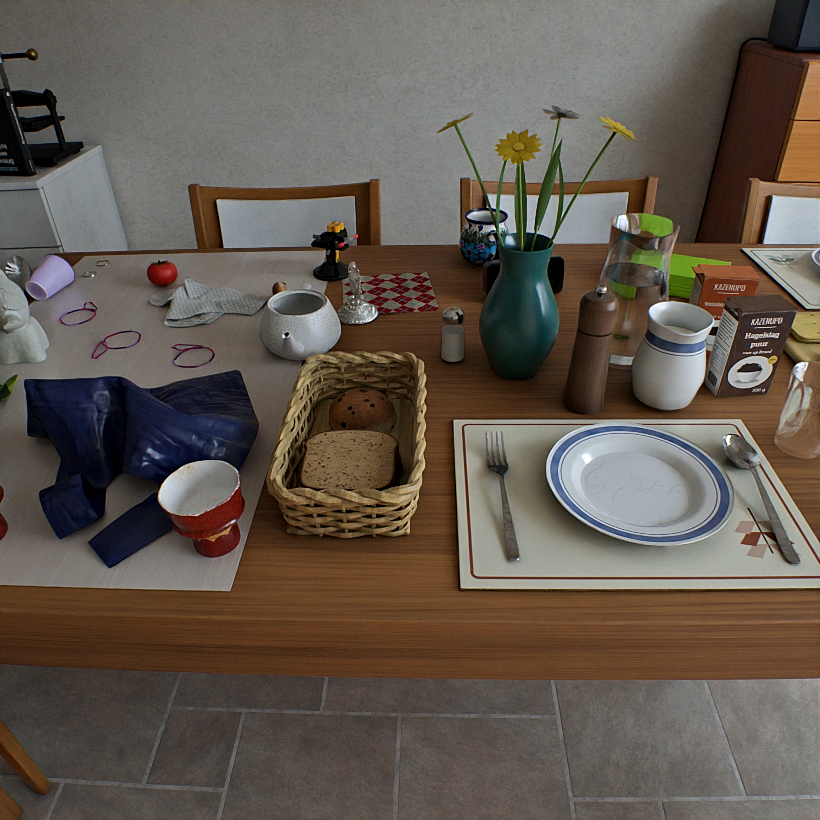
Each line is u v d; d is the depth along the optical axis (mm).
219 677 1395
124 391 765
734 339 841
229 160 2197
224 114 2108
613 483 742
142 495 762
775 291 1172
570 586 632
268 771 1225
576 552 667
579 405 865
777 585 622
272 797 1185
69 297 1232
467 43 1959
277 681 1384
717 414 865
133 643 683
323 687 1371
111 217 2264
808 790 1156
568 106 2055
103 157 2199
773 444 809
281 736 1283
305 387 851
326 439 758
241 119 2116
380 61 1999
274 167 2207
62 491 712
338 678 1387
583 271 1262
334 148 2162
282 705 1338
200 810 1168
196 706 1340
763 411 867
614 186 1413
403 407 885
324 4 1909
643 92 2019
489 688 1358
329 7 1914
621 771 1205
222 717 1319
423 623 610
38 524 726
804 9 1623
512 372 931
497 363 930
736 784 1174
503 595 631
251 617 618
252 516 729
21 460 823
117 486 777
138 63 2021
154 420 737
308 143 2155
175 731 1295
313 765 1234
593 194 1421
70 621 633
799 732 1248
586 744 1251
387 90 2049
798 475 759
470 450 810
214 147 2173
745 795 1157
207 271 1312
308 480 698
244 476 786
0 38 1982
